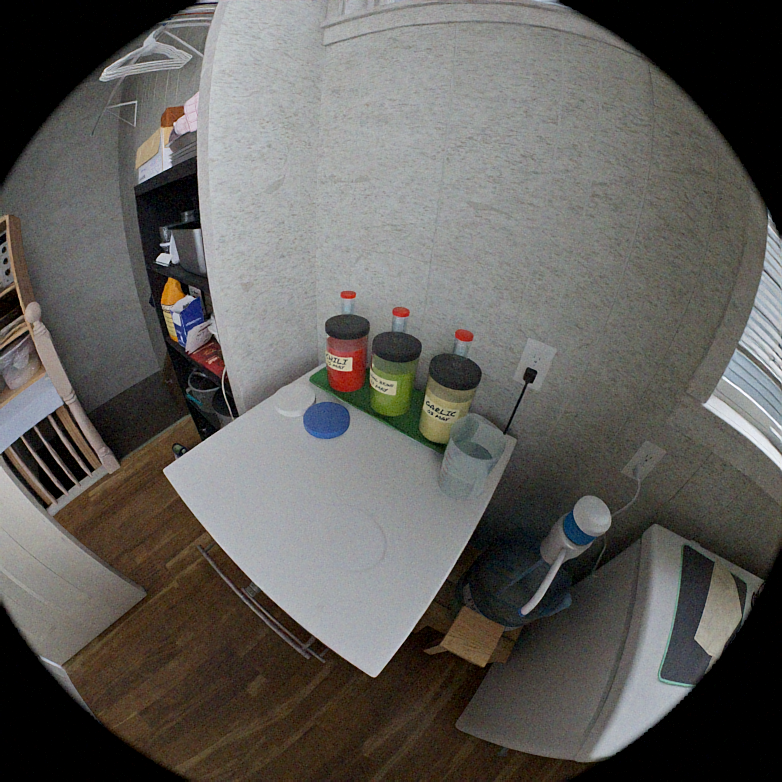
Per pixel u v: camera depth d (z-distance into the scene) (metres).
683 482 0.464
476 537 1.026
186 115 0.381
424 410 0.620
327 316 0.927
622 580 0.468
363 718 0.673
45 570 0.452
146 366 2.826
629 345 0.458
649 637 0.271
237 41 0.276
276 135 0.518
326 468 0.578
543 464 0.713
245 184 0.537
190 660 0.736
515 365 0.642
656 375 0.441
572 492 0.692
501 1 0.168
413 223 0.613
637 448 0.526
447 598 0.848
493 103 0.369
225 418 1.097
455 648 0.535
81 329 1.988
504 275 0.558
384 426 0.680
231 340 0.718
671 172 0.246
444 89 0.395
